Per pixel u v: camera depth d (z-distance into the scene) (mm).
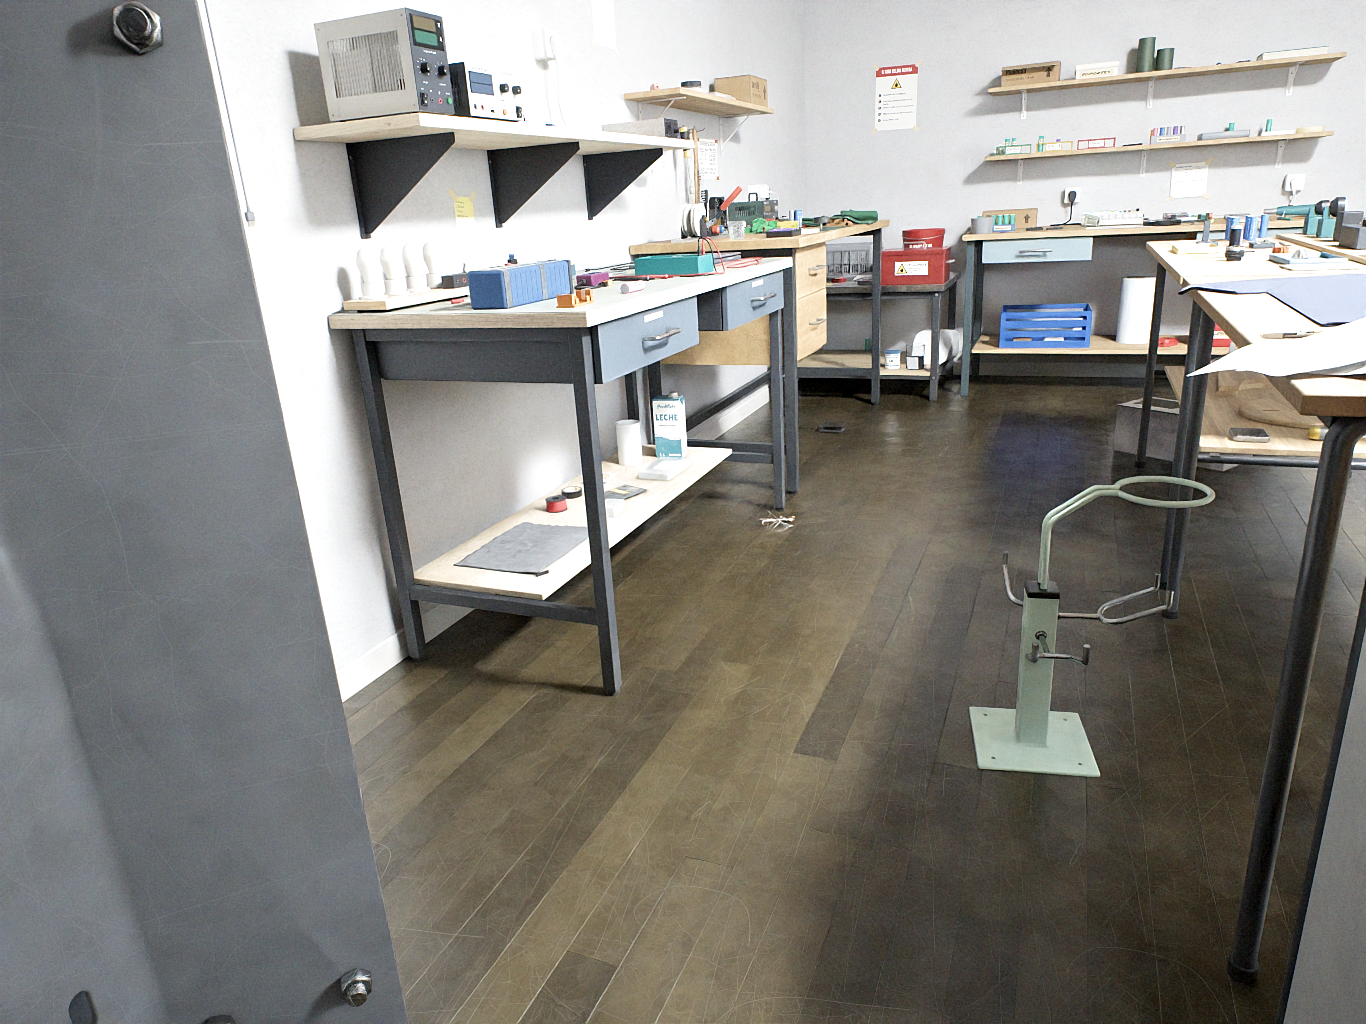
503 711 1851
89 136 329
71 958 388
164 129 337
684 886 1344
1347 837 814
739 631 2131
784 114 4456
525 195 2267
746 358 3034
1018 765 1567
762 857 1394
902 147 4644
